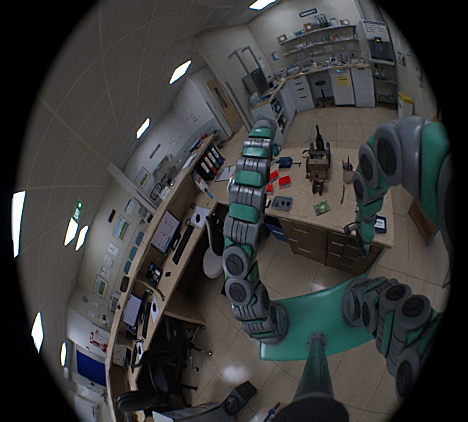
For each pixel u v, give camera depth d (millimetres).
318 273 1175
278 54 2258
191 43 1440
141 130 3273
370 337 214
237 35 1787
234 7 911
